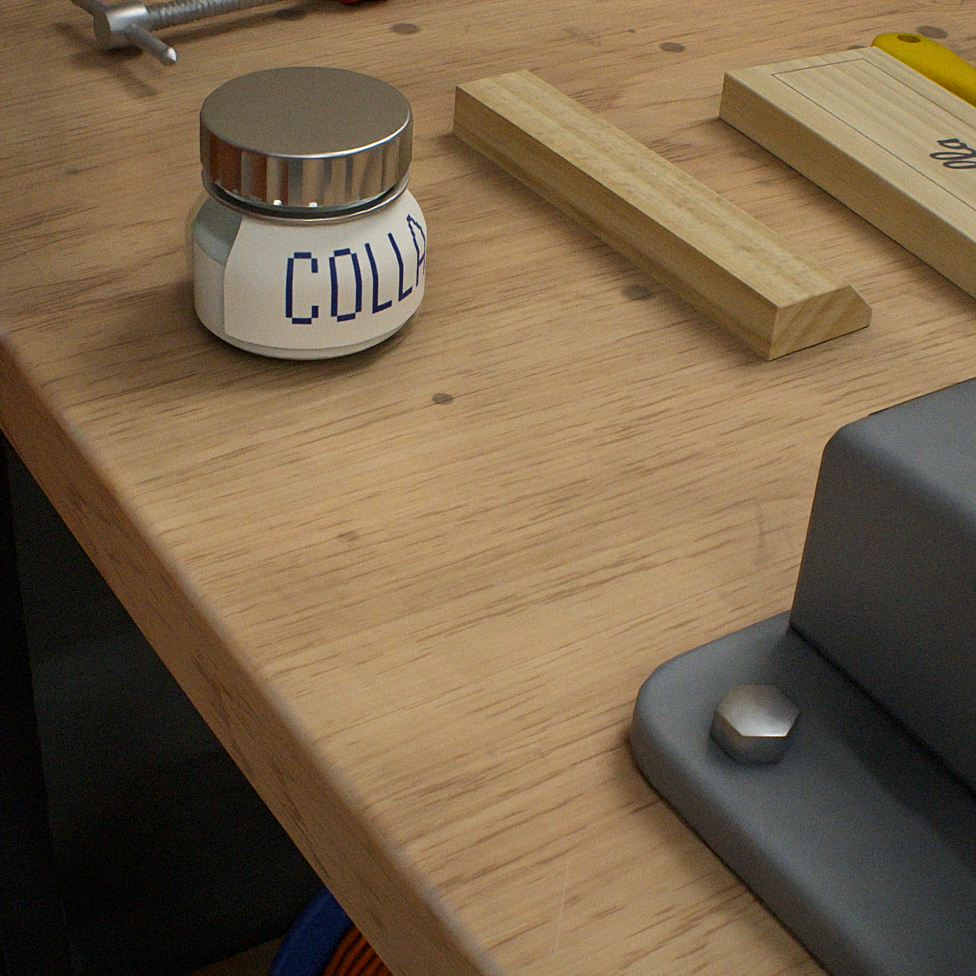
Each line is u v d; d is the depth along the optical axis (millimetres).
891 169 596
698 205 566
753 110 640
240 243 496
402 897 381
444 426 498
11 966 1123
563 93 623
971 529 357
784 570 458
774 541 467
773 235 555
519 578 450
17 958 1122
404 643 429
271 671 419
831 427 509
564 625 437
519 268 565
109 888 1232
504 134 609
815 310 533
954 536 360
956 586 364
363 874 396
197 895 1285
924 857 366
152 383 505
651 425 504
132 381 506
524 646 431
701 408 512
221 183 491
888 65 664
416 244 513
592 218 583
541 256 572
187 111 638
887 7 759
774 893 366
